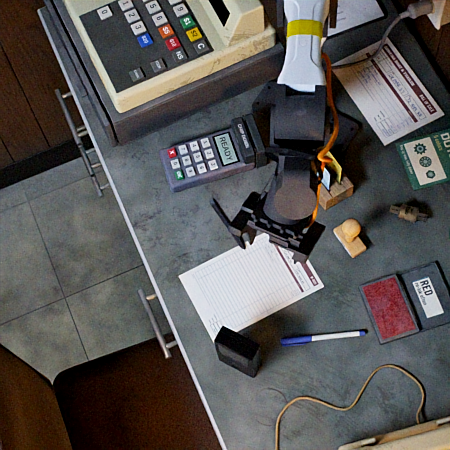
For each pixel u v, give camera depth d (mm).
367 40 1880
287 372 1620
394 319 1633
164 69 1704
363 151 1781
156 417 1884
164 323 2452
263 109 1820
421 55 1858
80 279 2517
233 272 1700
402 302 1644
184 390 1898
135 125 1769
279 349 1637
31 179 2648
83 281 2514
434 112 1801
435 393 1589
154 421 1882
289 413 1592
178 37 1730
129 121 1748
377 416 1580
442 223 1712
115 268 2523
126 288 2498
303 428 1580
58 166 2659
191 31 1728
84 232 2572
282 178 1267
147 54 1720
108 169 1801
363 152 1780
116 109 1728
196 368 1633
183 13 1747
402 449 1478
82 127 2117
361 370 1613
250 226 1359
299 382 1612
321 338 1632
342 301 1665
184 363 1921
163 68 1701
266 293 1679
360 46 1875
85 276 2519
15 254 2558
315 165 1263
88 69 1780
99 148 1821
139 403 1895
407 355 1619
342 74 1848
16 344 2455
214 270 1703
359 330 1642
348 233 1643
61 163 2653
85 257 2542
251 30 1704
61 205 2609
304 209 1265
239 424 1590
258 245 1717
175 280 1701
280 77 1298
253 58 1766
